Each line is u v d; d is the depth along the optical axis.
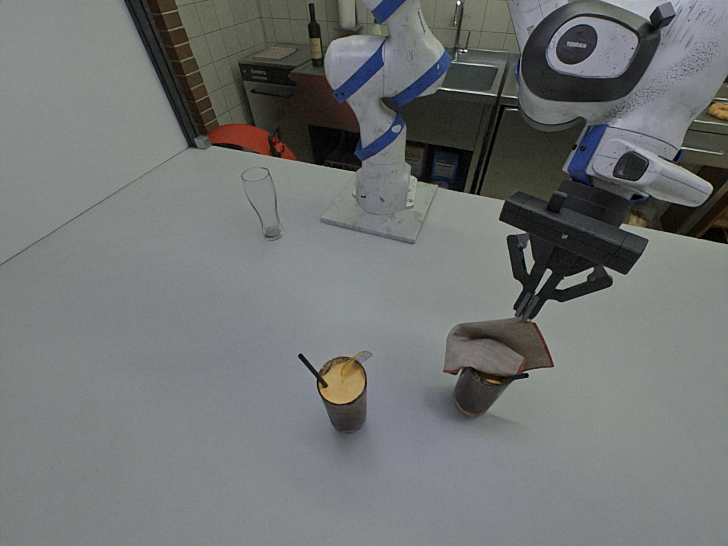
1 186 0.726
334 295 0.687
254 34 2.260
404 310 0.658
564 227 0.289
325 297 0.683
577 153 0.327
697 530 0.409
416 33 0.571
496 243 0.796
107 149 0.919
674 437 0.487
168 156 1.108
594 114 0.315
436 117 1.736
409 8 0.545
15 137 0.727
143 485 0.450
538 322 0.635
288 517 0.425
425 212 0.860
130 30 0.893
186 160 1.105
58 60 0.763
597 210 0.318
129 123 0.958
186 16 1.765
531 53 0.306
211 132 1.701
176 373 0.567
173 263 0.758
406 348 0.598
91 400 0.534
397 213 0.858
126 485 0.450
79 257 0.775
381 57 0.600
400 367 0.572
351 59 0.607
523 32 0.396
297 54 2.112
